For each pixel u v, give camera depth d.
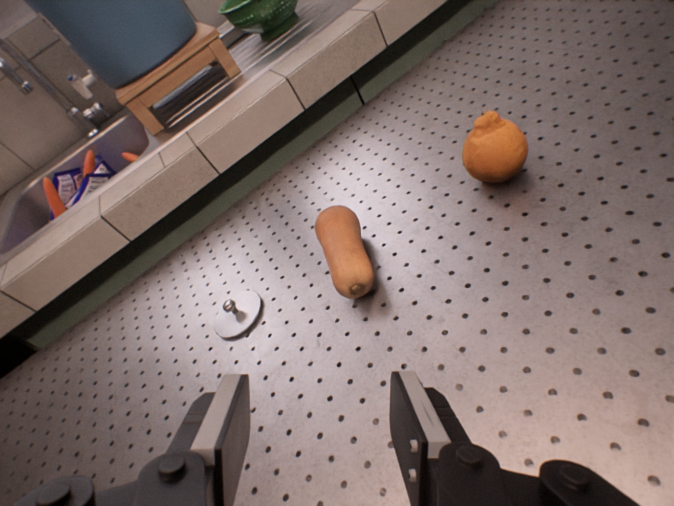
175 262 0.724
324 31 0.813
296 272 0.559
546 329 0.359
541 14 0.701
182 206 0.805
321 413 0.405
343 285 0.453
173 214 0.805
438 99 0.678
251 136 0.766
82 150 1.107
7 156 1.121
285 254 0.596
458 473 0.082
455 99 0.655
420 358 0.395
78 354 0.672
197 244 0.730
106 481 0.474
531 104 0.562
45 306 0.781
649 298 0.339
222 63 0.858
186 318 0.604
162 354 0.575
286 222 0.648
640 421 0.295
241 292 0.574
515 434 0.319
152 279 0.721
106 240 0.740
